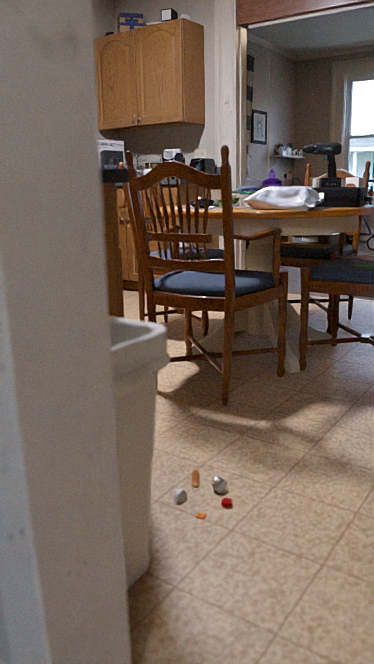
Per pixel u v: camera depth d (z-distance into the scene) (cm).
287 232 227.7
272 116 734.9
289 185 808.2
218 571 123.2
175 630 106.4
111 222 146.9
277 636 104.3
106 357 77.0
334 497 151.5
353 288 233.2
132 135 487.5
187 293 213.5
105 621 85.2
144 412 109.7
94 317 73.8
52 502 71.9
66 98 64.4
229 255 198.8
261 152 722.8
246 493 154.8
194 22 411.2
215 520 142.5
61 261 67.5
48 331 67.4
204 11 418.7
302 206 218.1
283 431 193.3
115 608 86.9
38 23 59.5
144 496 116.1
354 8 360.8
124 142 494.6
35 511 69.6
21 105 59.3
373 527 137.4
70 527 75.5
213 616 109.9
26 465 67.3
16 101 58.7
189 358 234.5
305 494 153.4
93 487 78.4
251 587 117.8
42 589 72.4
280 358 244.8
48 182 64.1
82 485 76.4
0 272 60.4
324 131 773.1
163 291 221.4
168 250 319.8
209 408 214.9
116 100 450.0
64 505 73.9
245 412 210.3
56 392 69.9
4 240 60.1
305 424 198.5
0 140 57.8
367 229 769.2
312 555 127.7
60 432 71.4
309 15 379.2
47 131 62.8
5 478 69.0
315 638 103.5
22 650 77.9
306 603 112.6
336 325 286.6
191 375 252.7
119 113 451.4
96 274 73.0
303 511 145.4
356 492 153.6
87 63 66.3
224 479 157.7
